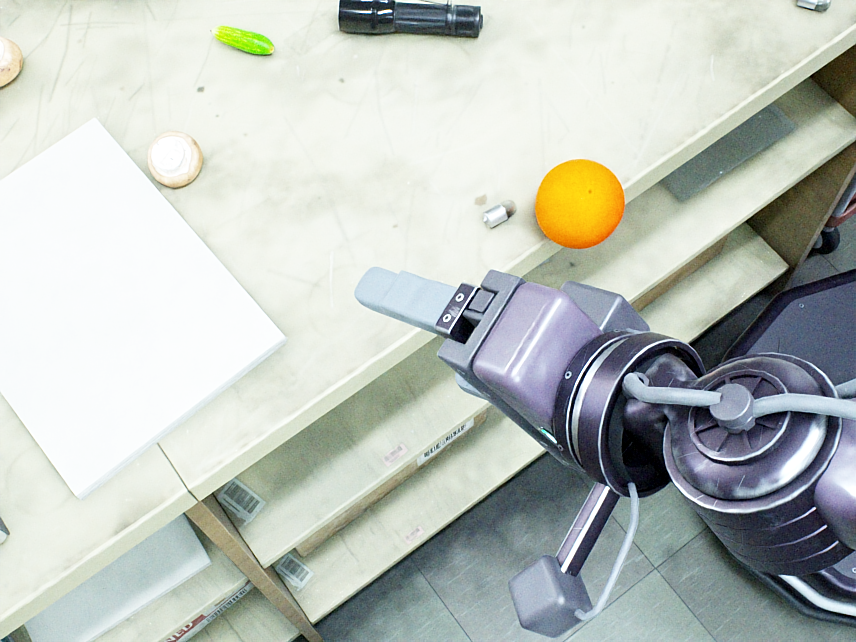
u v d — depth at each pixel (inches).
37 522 33.94
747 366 15.91
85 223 37.86
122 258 37.22
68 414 34.91
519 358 17.41
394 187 38.52
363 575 64.25
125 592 48.18
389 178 38.69
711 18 41.08
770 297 75.90
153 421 34.70
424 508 65.79
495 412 68.17
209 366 35.42
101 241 37.54
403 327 36.24
